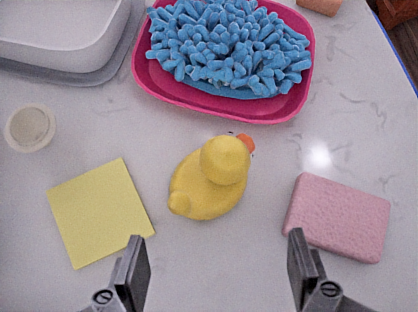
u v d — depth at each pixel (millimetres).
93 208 297
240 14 338
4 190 307
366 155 335
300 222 288
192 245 299
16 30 360
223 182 261
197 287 287
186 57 332
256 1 352
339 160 332
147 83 344
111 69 348
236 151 254
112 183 305
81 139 327
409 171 331
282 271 295
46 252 290
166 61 322
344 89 359
